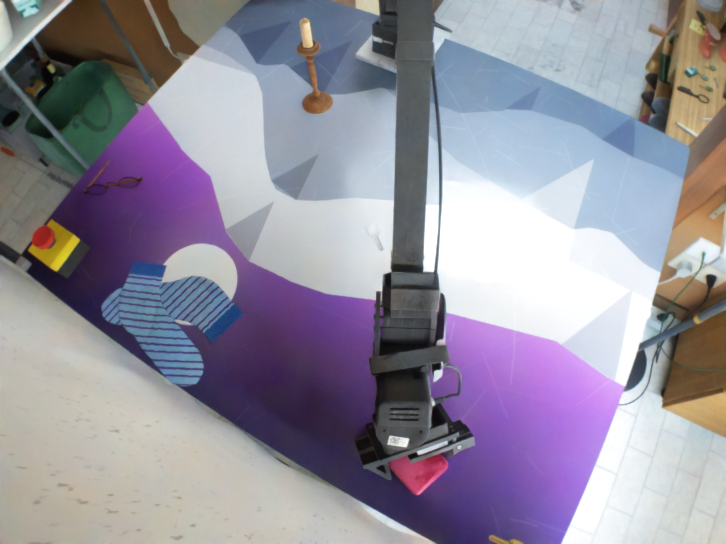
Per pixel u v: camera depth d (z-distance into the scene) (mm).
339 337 680
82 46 1783
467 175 780
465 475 603
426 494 595
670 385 1288
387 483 602
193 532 184
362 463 565
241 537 214
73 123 1496
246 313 697
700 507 1221
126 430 280
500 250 726
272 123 833
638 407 1351
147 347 675
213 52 915
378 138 813
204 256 735
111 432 255
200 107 856
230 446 476
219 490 279
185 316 695
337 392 650
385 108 839
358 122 828
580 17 2030
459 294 700
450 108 837
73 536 119
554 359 658
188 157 811
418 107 419
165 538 160
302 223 752
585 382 644
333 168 791
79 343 478
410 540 524
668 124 1224
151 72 1732
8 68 1875
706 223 1045
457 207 756
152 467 247
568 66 1895
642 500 1244
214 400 649
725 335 1099
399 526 1252
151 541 150
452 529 577
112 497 168
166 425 370
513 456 610
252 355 673
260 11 962
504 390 644
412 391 454
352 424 633
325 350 673
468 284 706
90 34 1661
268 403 646
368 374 659
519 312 687
